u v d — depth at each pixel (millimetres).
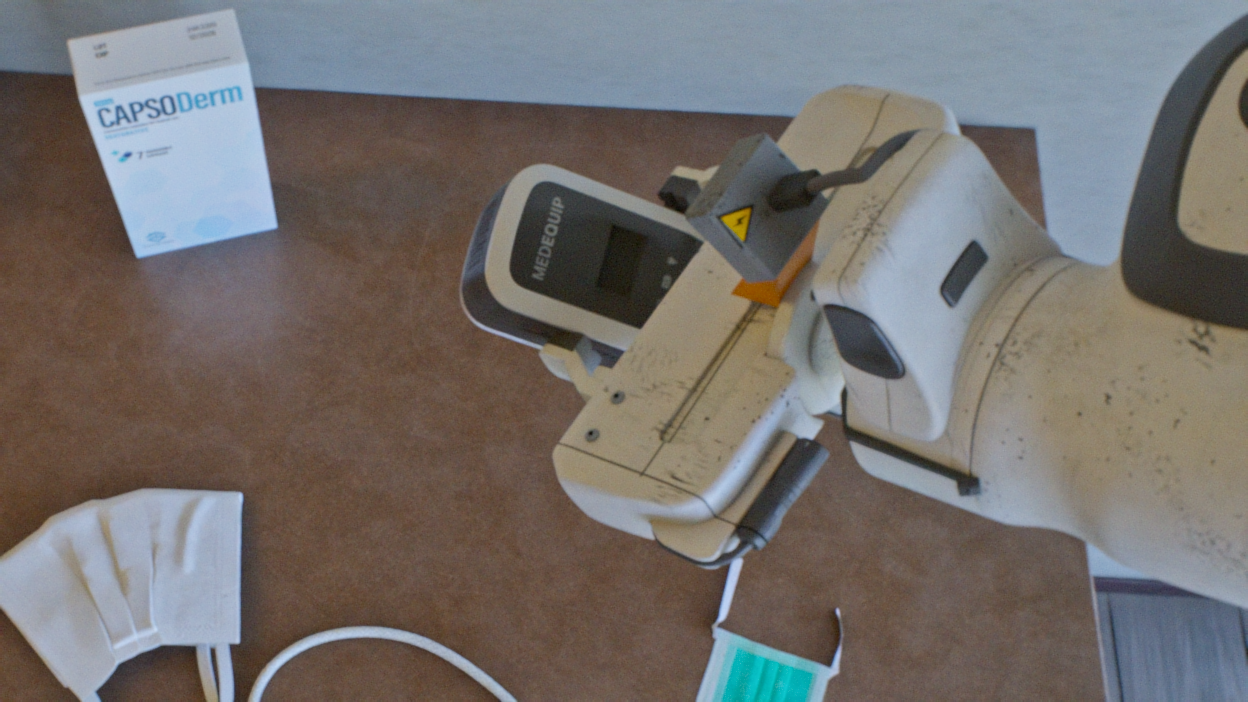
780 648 742
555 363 572
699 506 484
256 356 803
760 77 841
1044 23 787
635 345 535
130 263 824
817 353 504
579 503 534
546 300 560
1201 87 396
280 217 838
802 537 766
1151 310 402
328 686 730
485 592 751
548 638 742
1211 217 385
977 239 427
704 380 511
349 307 816
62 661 720
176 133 731
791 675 736
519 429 788
